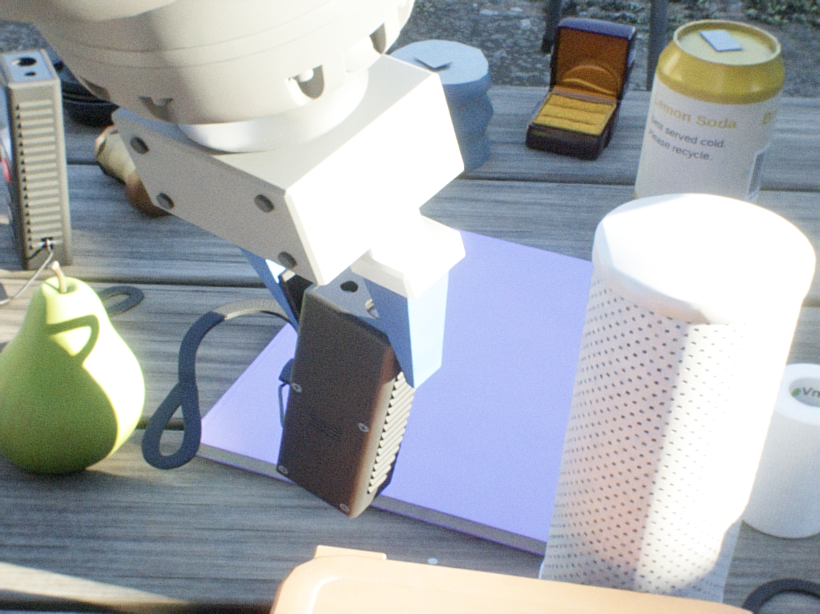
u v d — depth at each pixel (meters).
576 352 0.868
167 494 0.778
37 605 0.723
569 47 1.060
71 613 0.715
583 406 0.630
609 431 0.621
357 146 0.484
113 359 0.759
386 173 0.499
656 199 0.623
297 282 0.589
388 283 0.516
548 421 0.821
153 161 0.515
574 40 1.055
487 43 2.783
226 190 0.495
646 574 0.655
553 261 0.935
